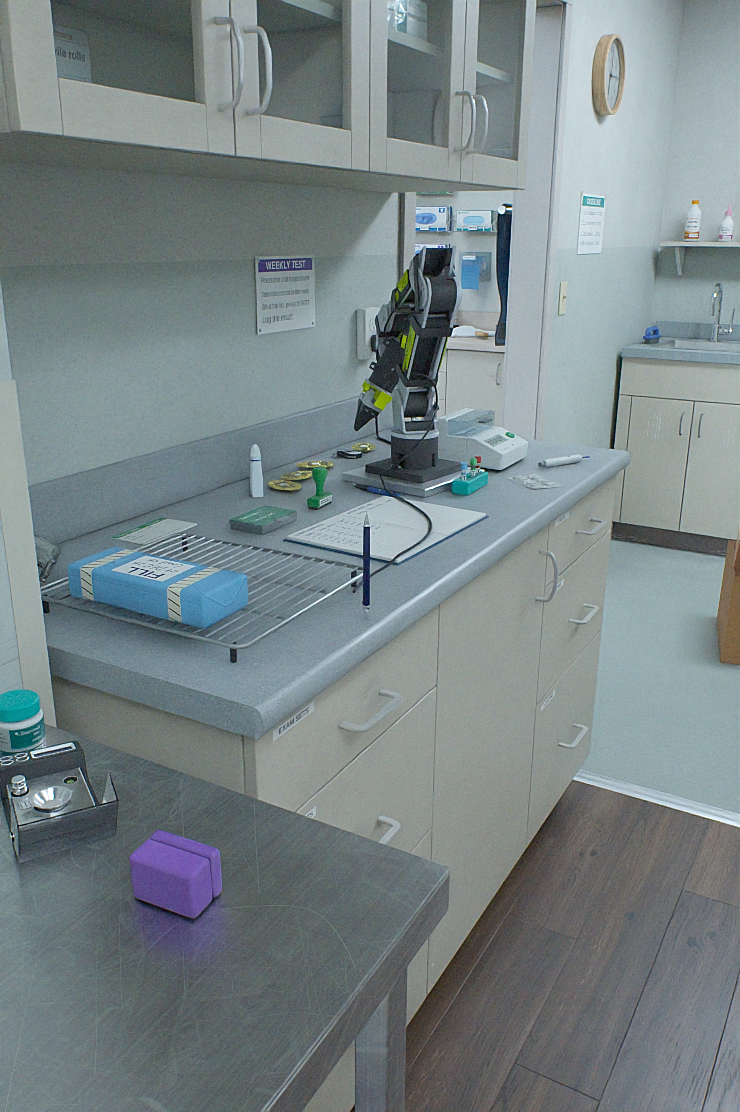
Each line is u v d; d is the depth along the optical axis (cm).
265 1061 60.5
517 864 215.0
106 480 154.7
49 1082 58.9
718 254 435.6
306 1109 128.1
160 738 108.6
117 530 155.2
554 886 207.8
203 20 112.4
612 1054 165.2
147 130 107.6
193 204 164.5
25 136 97.2
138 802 88.0
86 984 66.6
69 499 148.4
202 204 166.5
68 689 114.6
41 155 120.9
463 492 176.8
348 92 142.3
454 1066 162.7
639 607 363.7
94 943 70.5
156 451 166.1
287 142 130.5
